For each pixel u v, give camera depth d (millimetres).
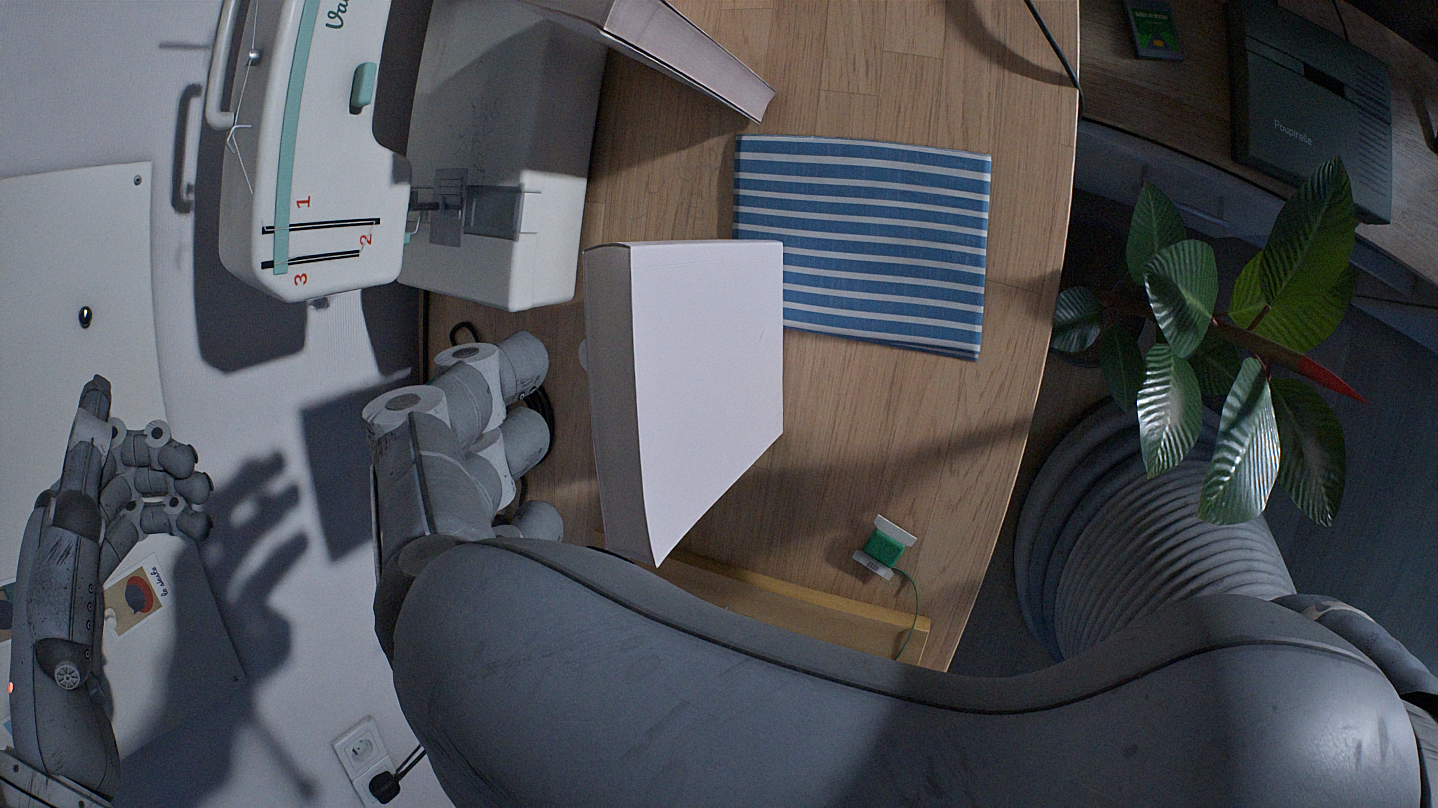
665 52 227
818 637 406
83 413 148
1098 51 419
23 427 136
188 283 284
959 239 318
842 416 379
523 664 55
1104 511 724
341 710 501
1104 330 738
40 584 94
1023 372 321
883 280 345
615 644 57
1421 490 476
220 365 332
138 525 217
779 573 428
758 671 54
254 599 386
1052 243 294
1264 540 465
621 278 204
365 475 528
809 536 410
